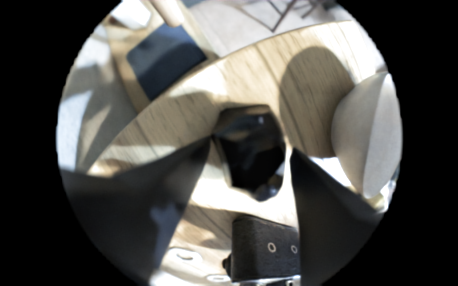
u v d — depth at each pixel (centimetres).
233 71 7.9
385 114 6.6
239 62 7.7
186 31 33.8
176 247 12.1
